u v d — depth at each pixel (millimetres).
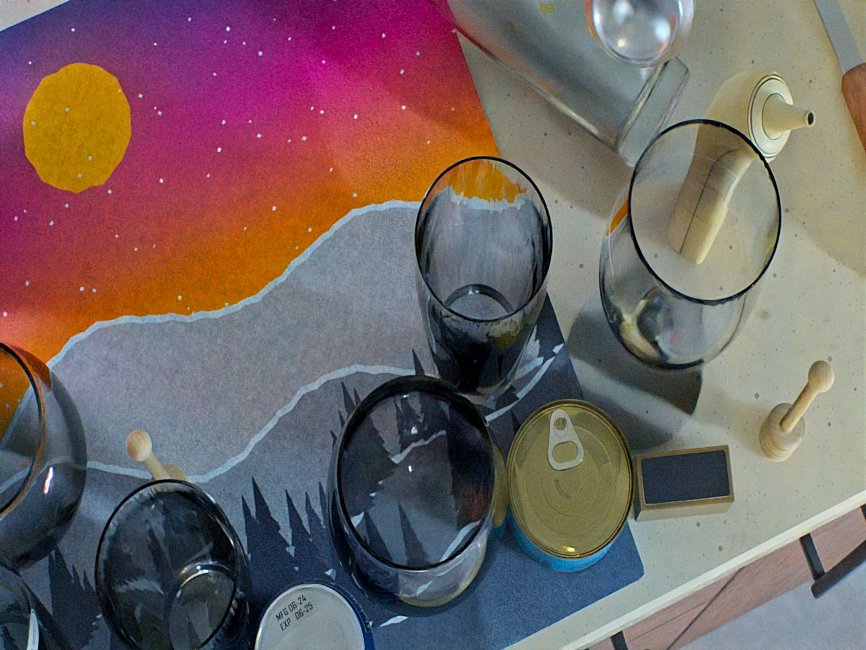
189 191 870
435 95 881
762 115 714
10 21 899
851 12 890
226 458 838
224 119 880
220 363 848
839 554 1481
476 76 886
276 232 865
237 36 891
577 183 871
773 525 828
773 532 827
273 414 842
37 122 881
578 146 876
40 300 859
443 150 873
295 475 835
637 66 804
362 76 884
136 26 892
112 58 889
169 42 890
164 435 841
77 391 847
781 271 858
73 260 863
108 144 878
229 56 888
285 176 872
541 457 800
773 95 716
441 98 880
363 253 860
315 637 698
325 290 857
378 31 890
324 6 894
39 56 890
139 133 879
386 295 854
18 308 857
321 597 702
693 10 780
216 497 834
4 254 865
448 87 882
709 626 1513
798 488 832
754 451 836
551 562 803
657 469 809
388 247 861
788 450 816
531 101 882
